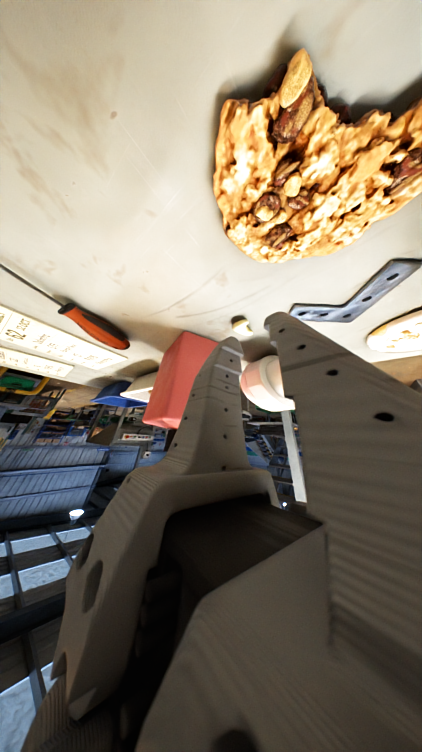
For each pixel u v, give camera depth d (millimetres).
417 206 80
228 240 99
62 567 5175
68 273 127
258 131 58
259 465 14235
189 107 60
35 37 51
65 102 60
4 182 81
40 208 90
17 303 162
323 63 52
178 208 87
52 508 7524
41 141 69
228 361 61
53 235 103
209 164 72
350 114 57
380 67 52
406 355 207
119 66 54
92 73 55
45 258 117
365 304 133
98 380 396
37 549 5787
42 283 137
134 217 91
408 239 93
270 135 61
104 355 254
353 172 64
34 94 59
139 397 357
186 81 55
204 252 106
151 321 175
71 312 148
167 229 96
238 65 53
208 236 98
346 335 177
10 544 5623
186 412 54
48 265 122
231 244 101
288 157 66
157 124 63
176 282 129
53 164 75
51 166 75
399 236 92
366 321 156
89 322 160
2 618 3161
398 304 135
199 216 89
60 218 94
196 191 80
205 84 56
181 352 166
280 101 53
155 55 52
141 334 200
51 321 186
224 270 117
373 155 60
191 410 52
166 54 52
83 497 8434
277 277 119
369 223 80
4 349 256
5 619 3151
